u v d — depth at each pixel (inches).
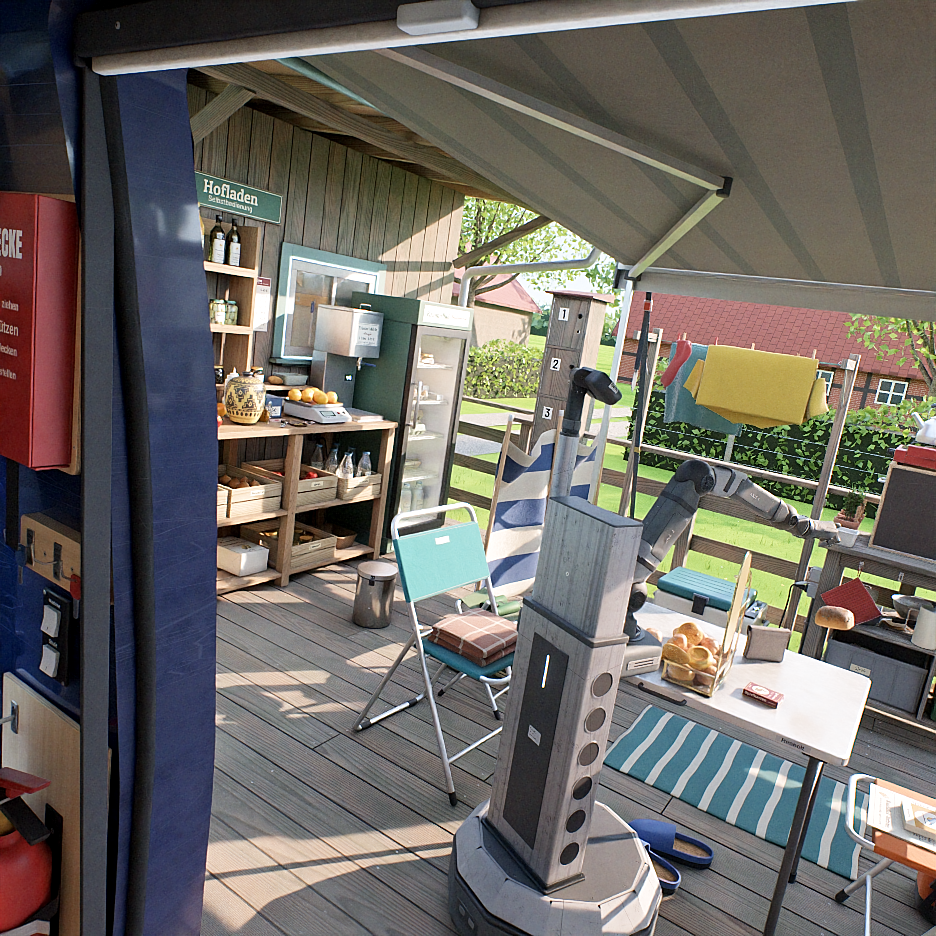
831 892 90.25
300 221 170.51
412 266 207.29
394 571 146.06
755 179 67.49
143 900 36.40
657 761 113.05
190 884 39.61
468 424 226.14
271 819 88.76
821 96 48.92
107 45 24.18
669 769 111.34
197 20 21.61
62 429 28.72
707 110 54.82
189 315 31.65
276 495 154.06
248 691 116.19
